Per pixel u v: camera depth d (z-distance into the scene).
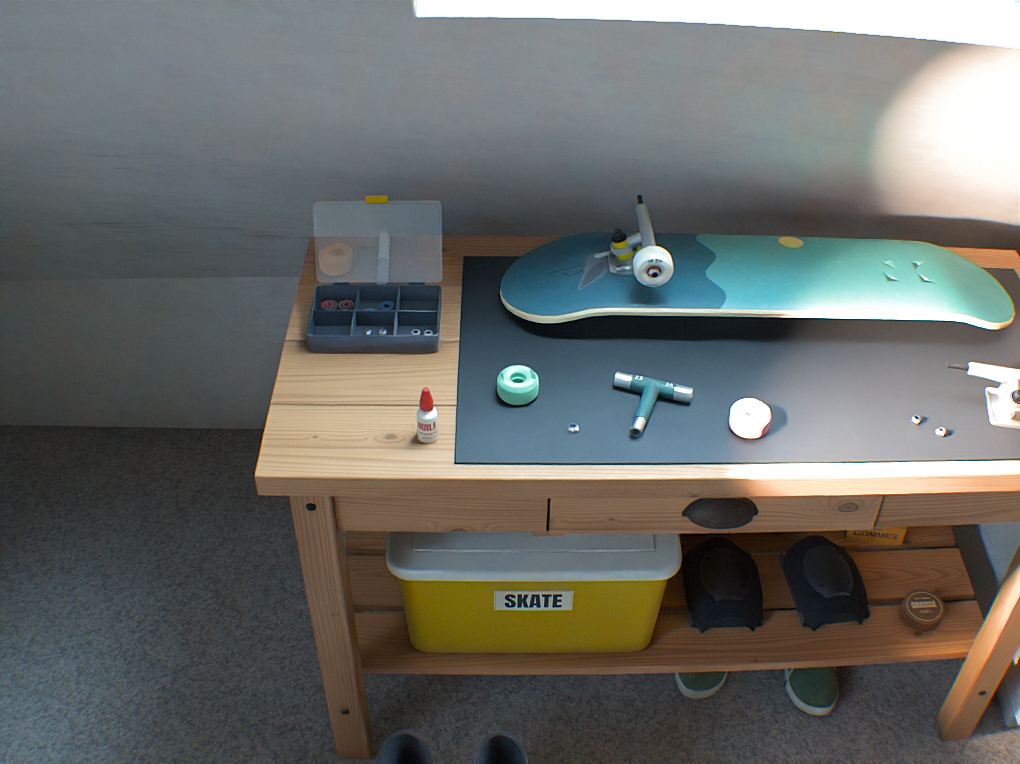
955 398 1.537
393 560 1.686
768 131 1.608
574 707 1.987
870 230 1.998
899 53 1.361
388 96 1.511
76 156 1.665
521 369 1.521
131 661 2.028
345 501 1.499
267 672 2.027
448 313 1.673
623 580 1.687
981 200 1.835
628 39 1.358
